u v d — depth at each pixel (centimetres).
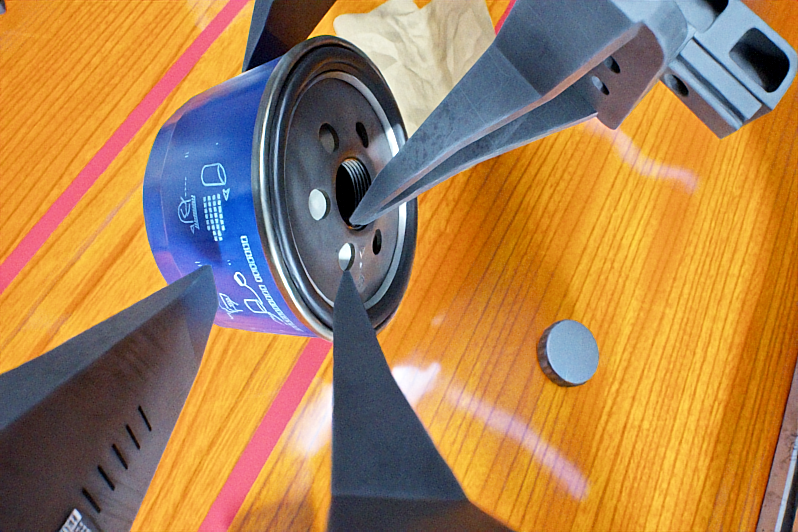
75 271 30.7
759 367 29.9
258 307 11.2
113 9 38.2
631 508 27.0
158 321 7.8
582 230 32.8
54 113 34.7
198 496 26.6
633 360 29.9
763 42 8.6
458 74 33.3
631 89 9.3
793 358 30.2
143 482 7.8
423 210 33.0
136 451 7.5
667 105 36.6
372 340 7.2
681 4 9.2
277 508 26.5
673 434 28.4
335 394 5.9
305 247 10.9
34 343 29.1
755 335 30.6
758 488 27.5
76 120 34.6
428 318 30.4
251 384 28.7
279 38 13.3
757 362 30.0
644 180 34.3
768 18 40.0
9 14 37.7
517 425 28.4
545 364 28.3
